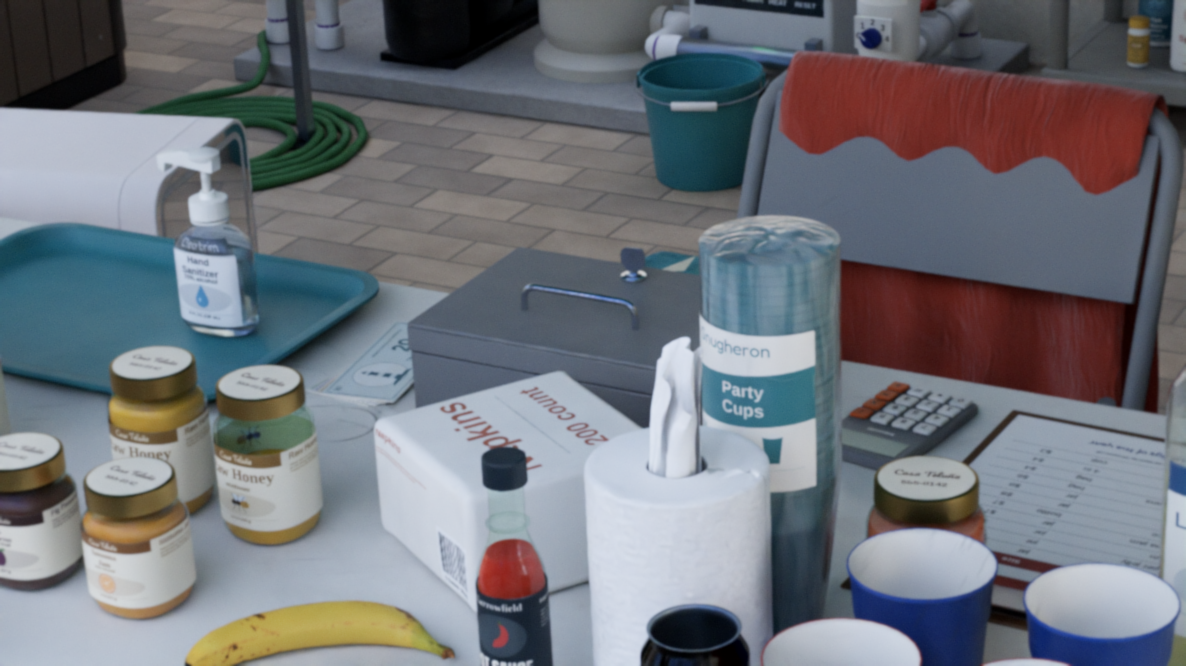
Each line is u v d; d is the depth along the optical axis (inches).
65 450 82.42
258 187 189.20
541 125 200.29
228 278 88.62
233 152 146.74
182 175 140.20
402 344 88.55
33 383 87.33
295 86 196.96
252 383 75.03
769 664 60.14
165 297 93.54
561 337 80.35
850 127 103.34
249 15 231.64
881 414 80.96
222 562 75.07
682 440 63.20
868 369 85.49
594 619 65.65
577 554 72.14
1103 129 98.53
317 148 195.15
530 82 203.85
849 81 103.28
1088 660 60.18
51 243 98.55
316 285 93.55
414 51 207.03
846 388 84.20
